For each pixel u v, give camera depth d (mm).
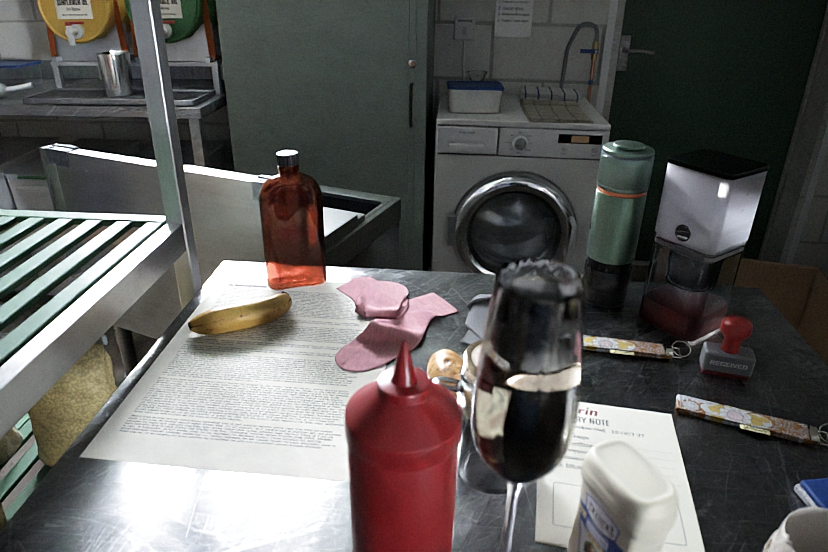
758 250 2980
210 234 1396
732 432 663
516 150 2126
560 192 2161
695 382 746
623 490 400
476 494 584
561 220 2184
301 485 592
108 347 2332
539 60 2518
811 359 791
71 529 538
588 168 2133
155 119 863
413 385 394
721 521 553
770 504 571
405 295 924
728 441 650
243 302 839
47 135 2872
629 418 681
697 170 743
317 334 838
